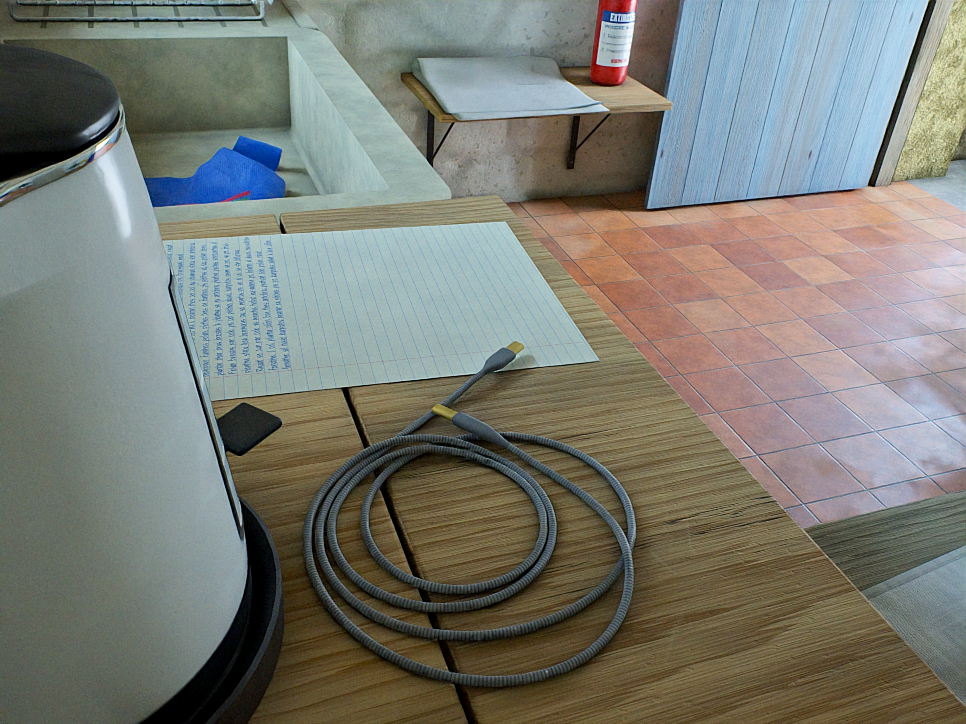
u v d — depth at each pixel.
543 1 2.646
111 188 0.234
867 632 0.379
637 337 2.283
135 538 0.262
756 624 0.379
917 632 0.506
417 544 0.406
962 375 2.227
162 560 0.275
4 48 0.259
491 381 0.521
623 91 2.579
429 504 0.429
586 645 0.364
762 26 2.741
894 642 0.376
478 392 0.510
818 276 2.647
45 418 0.227
